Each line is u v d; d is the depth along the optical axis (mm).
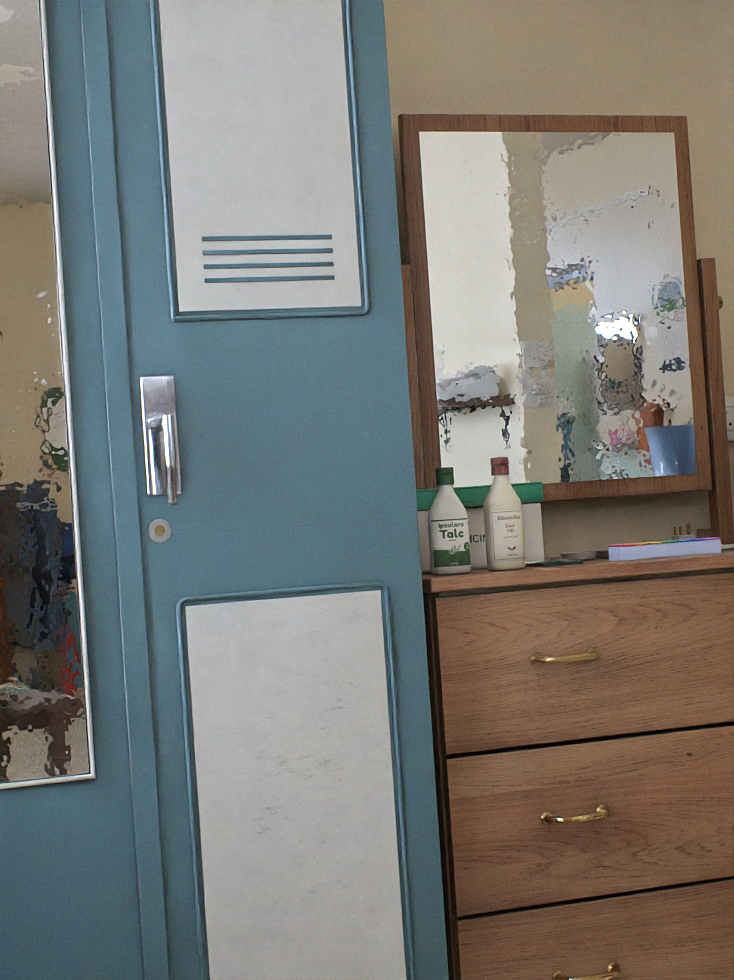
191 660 2945
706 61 3868
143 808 2910
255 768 2974
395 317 3078
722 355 3861
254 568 2985
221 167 2984
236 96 2996
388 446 3067
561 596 3205
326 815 3012
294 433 3014
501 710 3162
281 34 3024
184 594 2946
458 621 3140
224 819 2955
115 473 2910
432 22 3666
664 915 3253
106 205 2918
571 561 3285
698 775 3283
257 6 3012
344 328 3048
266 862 2976
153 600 2929
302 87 3033
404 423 3078
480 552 3337
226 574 2970
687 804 3274
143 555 2926
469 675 3144
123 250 2929
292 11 3032
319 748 3011
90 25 2917
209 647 2955
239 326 2989
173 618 2939
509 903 3156
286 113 3023
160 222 2950
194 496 2956
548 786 3187
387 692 3055
